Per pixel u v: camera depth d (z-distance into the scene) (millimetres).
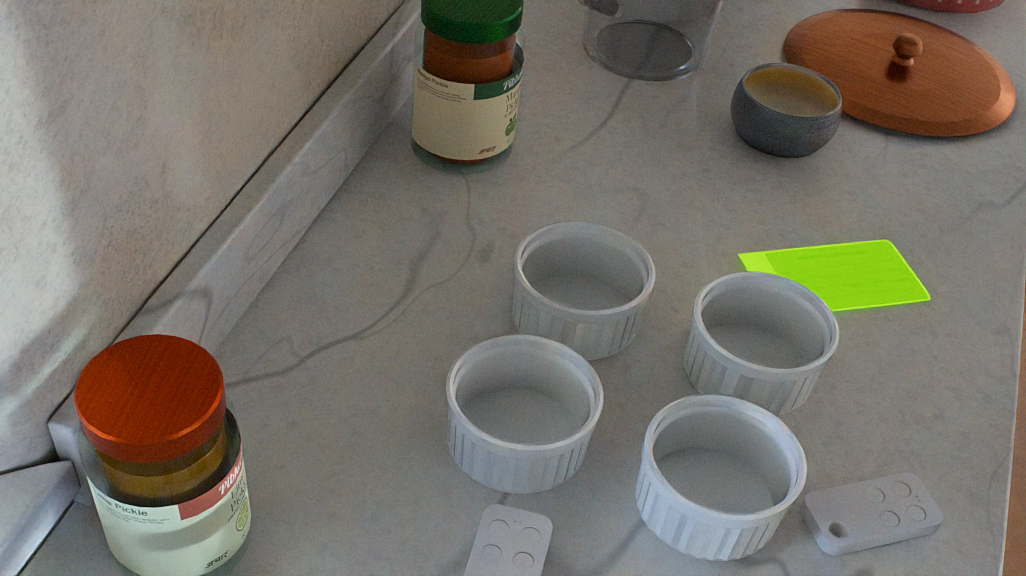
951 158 870
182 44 584
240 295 715
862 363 720
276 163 723
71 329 576
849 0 1027
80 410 512
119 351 536
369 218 798
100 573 602
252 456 657
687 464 654
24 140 487
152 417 510
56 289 551
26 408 561
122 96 548
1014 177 858
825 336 681
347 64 803
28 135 489
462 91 773
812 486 654
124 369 529
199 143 638
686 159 855
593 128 877
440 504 638
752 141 857
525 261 720
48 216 524
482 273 764
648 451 607
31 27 465
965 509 646
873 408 695
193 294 652
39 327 547
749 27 986
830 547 618
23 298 527
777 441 626
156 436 503
